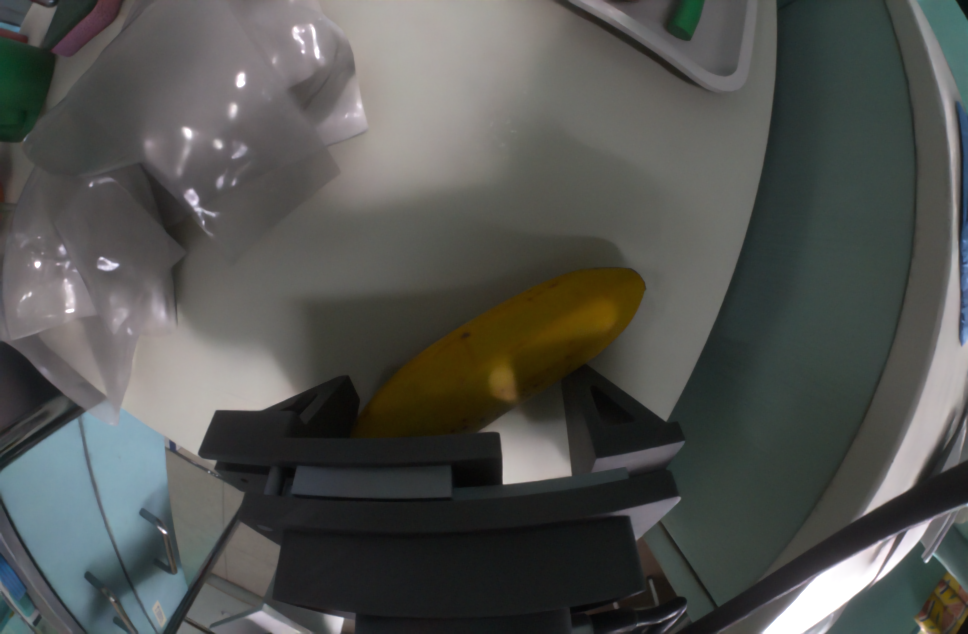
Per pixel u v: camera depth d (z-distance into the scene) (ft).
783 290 0.482
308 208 0.444
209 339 0.479
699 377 0.650
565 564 0.194
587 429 0.352
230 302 0.468
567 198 0.455
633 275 0.404
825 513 0.252
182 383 0.494
